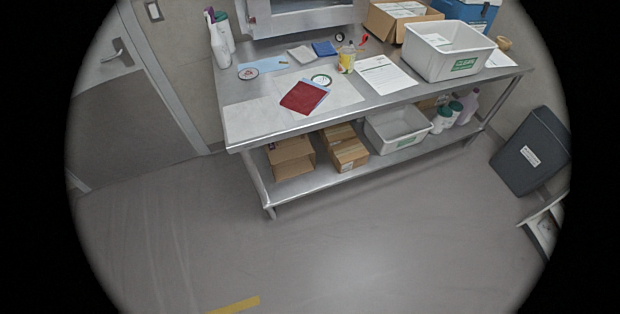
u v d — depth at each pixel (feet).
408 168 5.787
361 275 4.273
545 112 4.505
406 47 3.458
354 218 4.977
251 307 3.904
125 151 4.826
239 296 4.010
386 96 3.068
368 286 4.150
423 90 3.169
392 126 5.407
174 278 4.134
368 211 5.077
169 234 4.672
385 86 3.198
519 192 5.130
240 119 2.771
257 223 4.887
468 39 3.502
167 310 3.762
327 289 4.122
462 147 6.230
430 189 5.419
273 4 4.310
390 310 3.887
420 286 4.125
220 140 5.827
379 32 3.991
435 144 5.099
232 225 4.849
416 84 3.252
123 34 3.092
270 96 3.040
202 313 3.791
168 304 3.831
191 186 5.408
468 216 4.982
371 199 5.256
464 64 3.159
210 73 4.330
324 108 2.905
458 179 5.589
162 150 5.274
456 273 4.242
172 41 3.575
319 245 4.622
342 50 3.172
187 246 4.537
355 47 3.875
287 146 4.195
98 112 3.845
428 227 4.846
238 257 4.447
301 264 4.394
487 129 6.431
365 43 3.973
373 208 5.121
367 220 4.951
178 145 5.364
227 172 5.667
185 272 4.219
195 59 3.992
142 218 4.861
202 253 4.465
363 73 3.385
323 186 4.425
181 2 3.172
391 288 4.121
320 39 4.040
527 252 4.387
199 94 4.586
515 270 4.177
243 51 3.782
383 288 4.124
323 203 5.186
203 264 4.334
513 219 4.896
